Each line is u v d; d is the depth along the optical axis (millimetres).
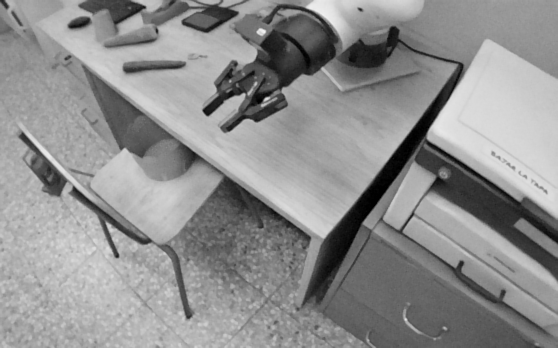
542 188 339
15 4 1652
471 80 451
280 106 512
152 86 763
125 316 1134
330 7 507
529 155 368
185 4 966
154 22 918
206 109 535
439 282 553
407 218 546
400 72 796
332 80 774
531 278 415
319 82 774
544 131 397
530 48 690
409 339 820
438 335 637
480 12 727
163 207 899
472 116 402
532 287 424
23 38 2388
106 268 1240
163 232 856
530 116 413
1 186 1446
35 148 653
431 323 676
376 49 767
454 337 647
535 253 425
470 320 561
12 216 1345
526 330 469
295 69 522
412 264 576
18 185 1454
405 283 636
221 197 1452
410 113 725
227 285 1231
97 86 1083
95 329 1088
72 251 1271
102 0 1064
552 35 632
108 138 1397
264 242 1337
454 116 401
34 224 1330
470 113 405
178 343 1092
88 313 1122
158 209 895
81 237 1312
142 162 868
